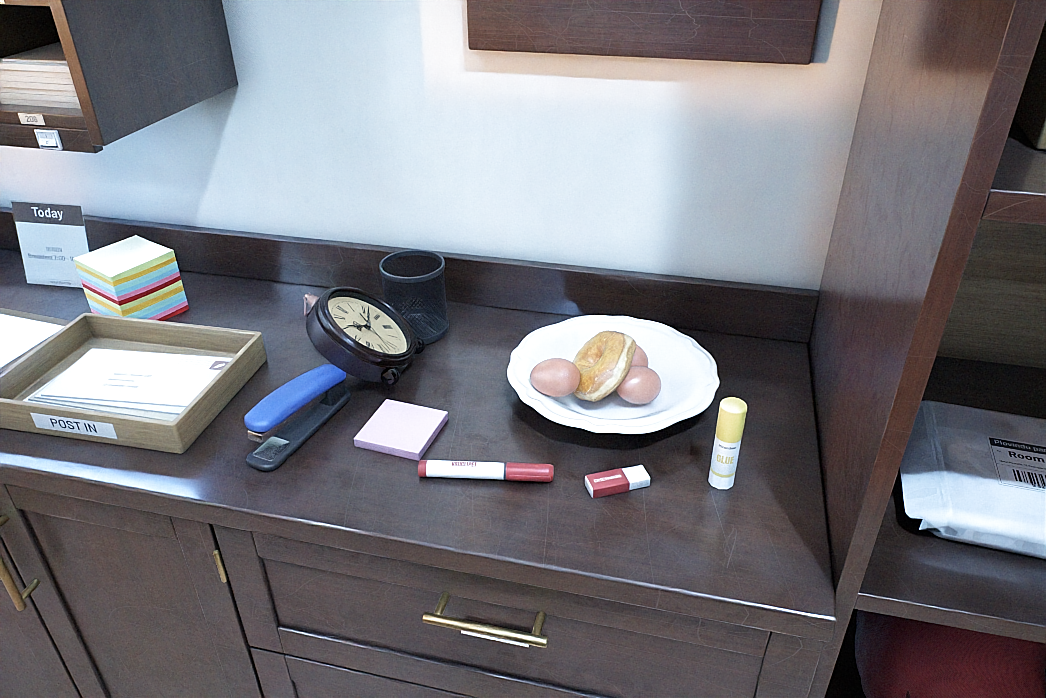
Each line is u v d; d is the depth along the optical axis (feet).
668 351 3.093
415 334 3.292
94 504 2.746
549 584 2.325
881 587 2.213
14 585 2.985
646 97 2.996
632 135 3.085
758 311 3.281
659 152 3.094
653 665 2.487
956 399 2.961
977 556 2.306
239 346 3.215
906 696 2.851
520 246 3.463
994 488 2.383
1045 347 3.089
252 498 2.543
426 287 3.459
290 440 2.750
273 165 3.556
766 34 2.722
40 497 2.805
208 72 3.173
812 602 2.172
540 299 3.511
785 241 3.157
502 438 2.790
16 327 3.453
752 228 3.163
